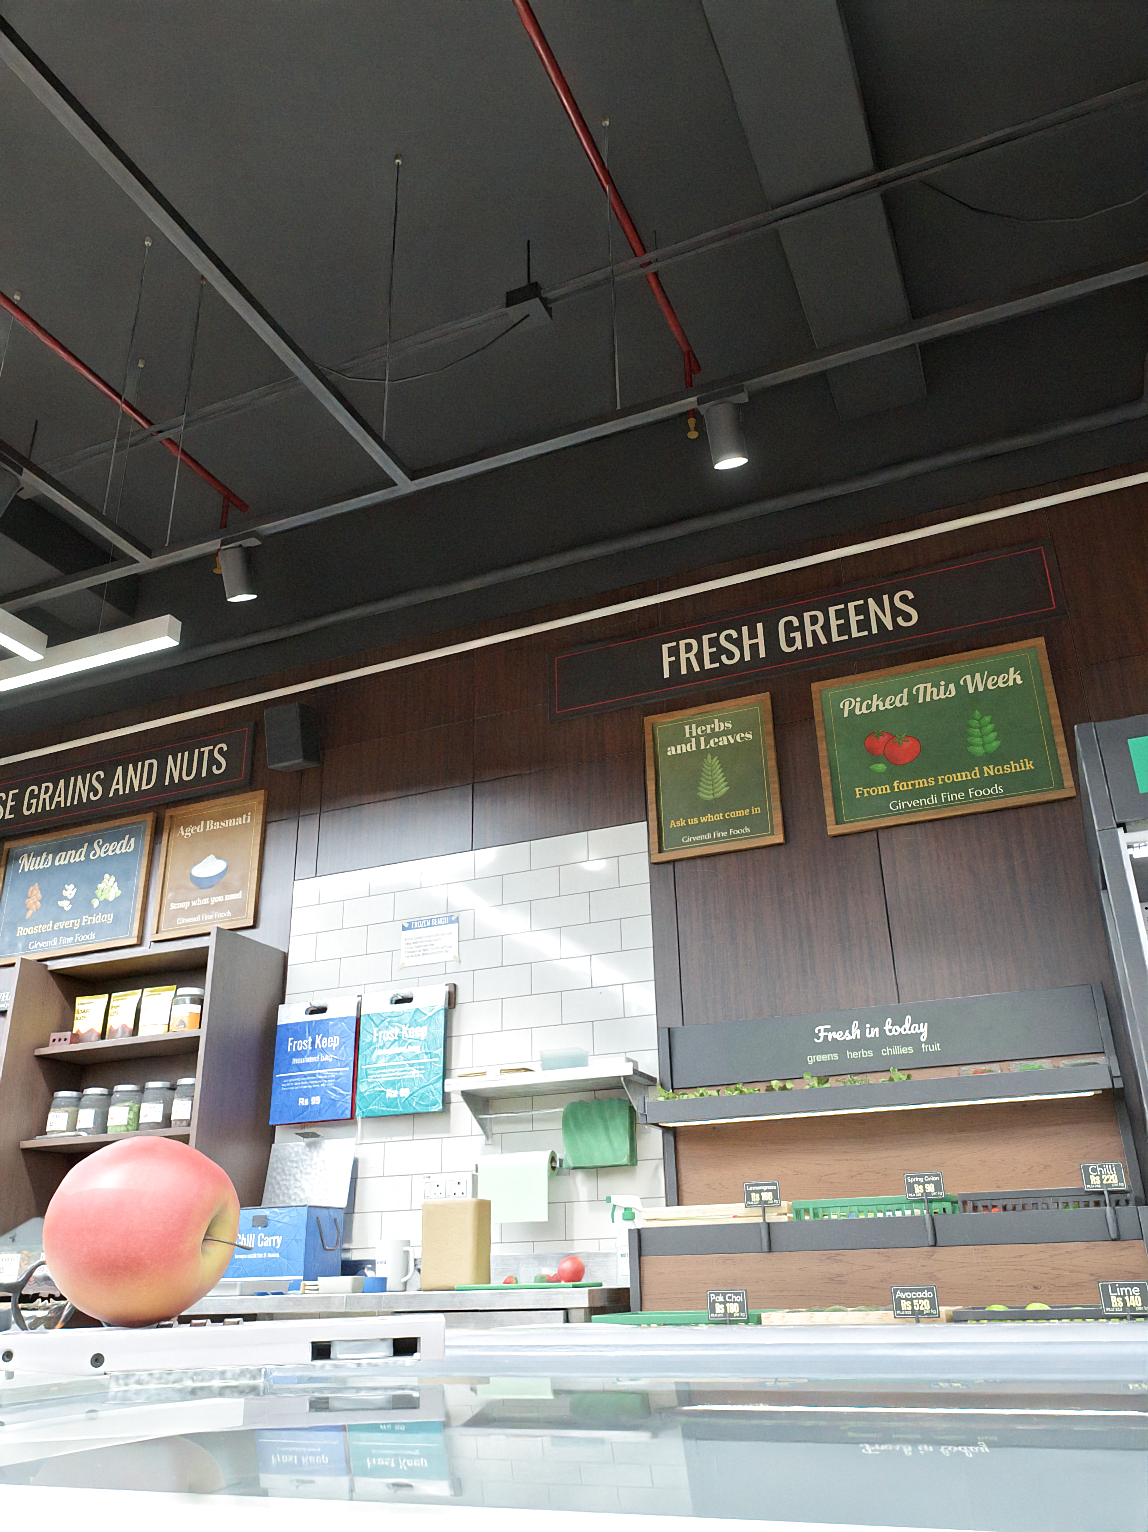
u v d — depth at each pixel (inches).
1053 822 125.55
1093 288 93.28
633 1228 113.19
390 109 121.11
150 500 179.92
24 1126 153.81
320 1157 142.90
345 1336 15.28
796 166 118.42
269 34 113.56
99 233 134.39
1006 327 149.78
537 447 109.40
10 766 194.14
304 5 111.08
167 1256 15.23
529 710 157.41
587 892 144.33
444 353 153.02
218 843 169.86
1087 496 137.32
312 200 131.01
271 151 125.24
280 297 143.71
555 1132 134.84
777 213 121.95
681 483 161.06
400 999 148.39
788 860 135.63
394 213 132.86
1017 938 122.76
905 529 145.07
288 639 179.65
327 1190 140.20
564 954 142.48
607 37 114.65
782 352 154.32
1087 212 135.03
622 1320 98.45
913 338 97.79
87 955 172.56
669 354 154.16
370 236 135.69
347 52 115.41
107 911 173.56
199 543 122.45
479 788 156.05
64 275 139.81
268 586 185.54
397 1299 112.15
